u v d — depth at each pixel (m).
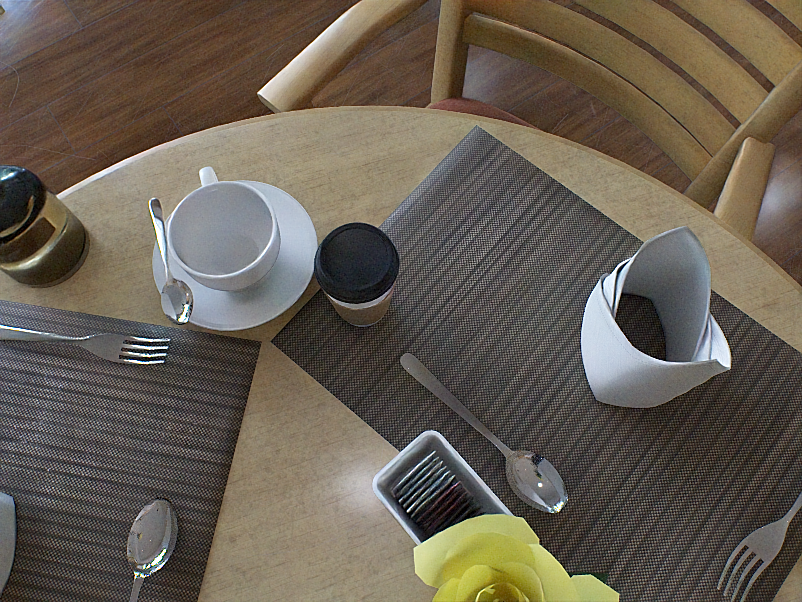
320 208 0.646
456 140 0.672
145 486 0.555
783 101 0.691
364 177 0.658
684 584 0.526
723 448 0.562
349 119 0.681
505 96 1.556
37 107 1.555
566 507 0.547
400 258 0.626
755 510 0.545
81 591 0.527
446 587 0.269
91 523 0.545
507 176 0.656
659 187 0.651
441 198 0.648
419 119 0.681
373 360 0.591
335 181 0.656
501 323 0.603
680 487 0.552
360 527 0.544
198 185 0.656
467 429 0.570
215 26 1.635
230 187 0.582
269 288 0.605
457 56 0.950
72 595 0.526
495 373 0.586
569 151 0.666
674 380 0.468
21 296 0.616
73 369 0.591
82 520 0.546
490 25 0.893
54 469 0.560
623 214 0.641
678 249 0.515
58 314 0.609
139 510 0.548
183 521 0.545
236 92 1.566
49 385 0.586
